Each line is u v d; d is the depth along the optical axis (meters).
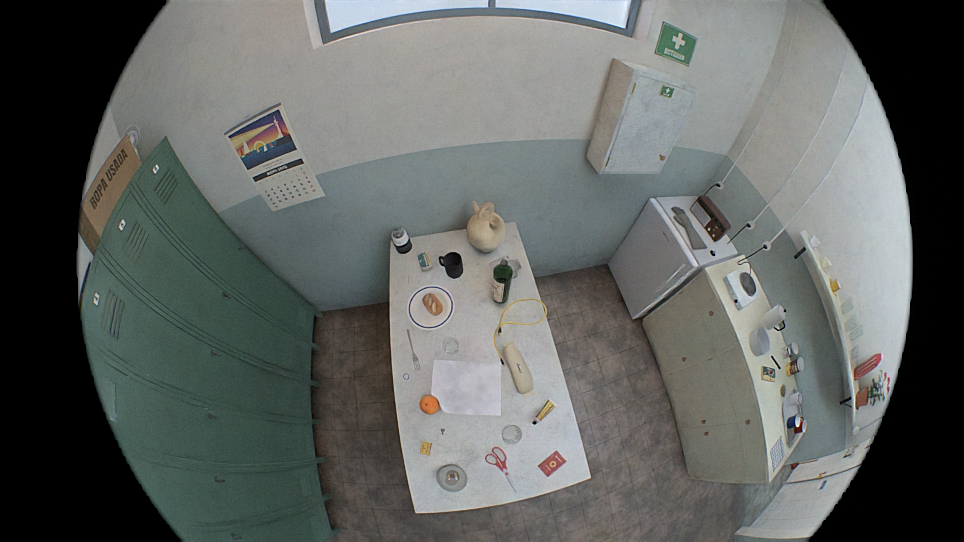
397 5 0.508
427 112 0.802
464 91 0.765
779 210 0.868
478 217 1.089
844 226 0.377
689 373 1.268
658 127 0.850
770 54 0.474
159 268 0.364
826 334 0.506
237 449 0.530
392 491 1.141
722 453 0.840
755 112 0.831
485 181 1.144
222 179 0.664
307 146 0.753
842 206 0.372
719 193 1.354
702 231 1.308
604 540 0.921
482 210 1.063
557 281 2.058
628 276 1.826
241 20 0.236
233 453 0.491
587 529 0.996
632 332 1.814
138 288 0.232
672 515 0.935
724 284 1.080
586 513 1.074
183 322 0.474
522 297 1.150
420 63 0.642
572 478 0.721
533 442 0.810
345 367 1.596
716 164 1.274
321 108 0.656
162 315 0.354
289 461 0.849
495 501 0.674
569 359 1.707
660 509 0.995
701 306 1.180
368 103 0.708
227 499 0.280
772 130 0.755
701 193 1.532
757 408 0.685
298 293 1.536
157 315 0.324
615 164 1.007
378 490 1.130
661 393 1.528
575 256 1.925
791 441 0.475
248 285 0.987
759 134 0.867
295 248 1.173
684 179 1.370
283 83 0.516
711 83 0.756
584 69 0.744
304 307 1.558
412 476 0.712
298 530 0.552
